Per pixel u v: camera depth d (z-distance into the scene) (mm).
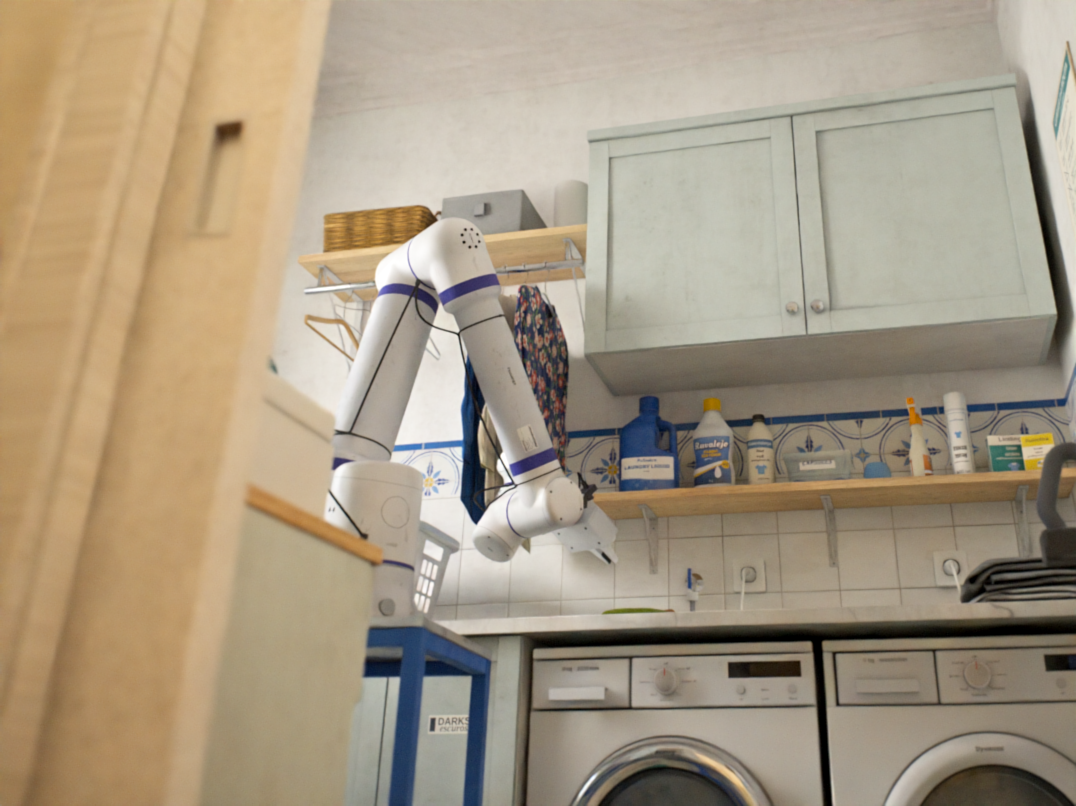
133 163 873
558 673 2339
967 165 2911
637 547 2996
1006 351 2878
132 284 854
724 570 2914
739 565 2876
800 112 3088
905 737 2136
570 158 3642
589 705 2296
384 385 2175
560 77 3785
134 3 935
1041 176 2946
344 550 1209
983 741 2064
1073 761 2052
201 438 794
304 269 3691
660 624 2281
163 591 747
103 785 695
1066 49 2401
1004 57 3413
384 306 2279
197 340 834
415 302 2253
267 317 855
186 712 713
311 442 1289
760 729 2202
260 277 851
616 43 3696
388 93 3916
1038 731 2087
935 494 2777
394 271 2333
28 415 767
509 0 3571
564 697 2289
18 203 850
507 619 2361
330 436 1335
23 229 837
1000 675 2142
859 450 2973
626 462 2957
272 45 956
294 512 1108
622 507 2923
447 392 3355
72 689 730
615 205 3113
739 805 2111
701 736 2222
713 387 3137
